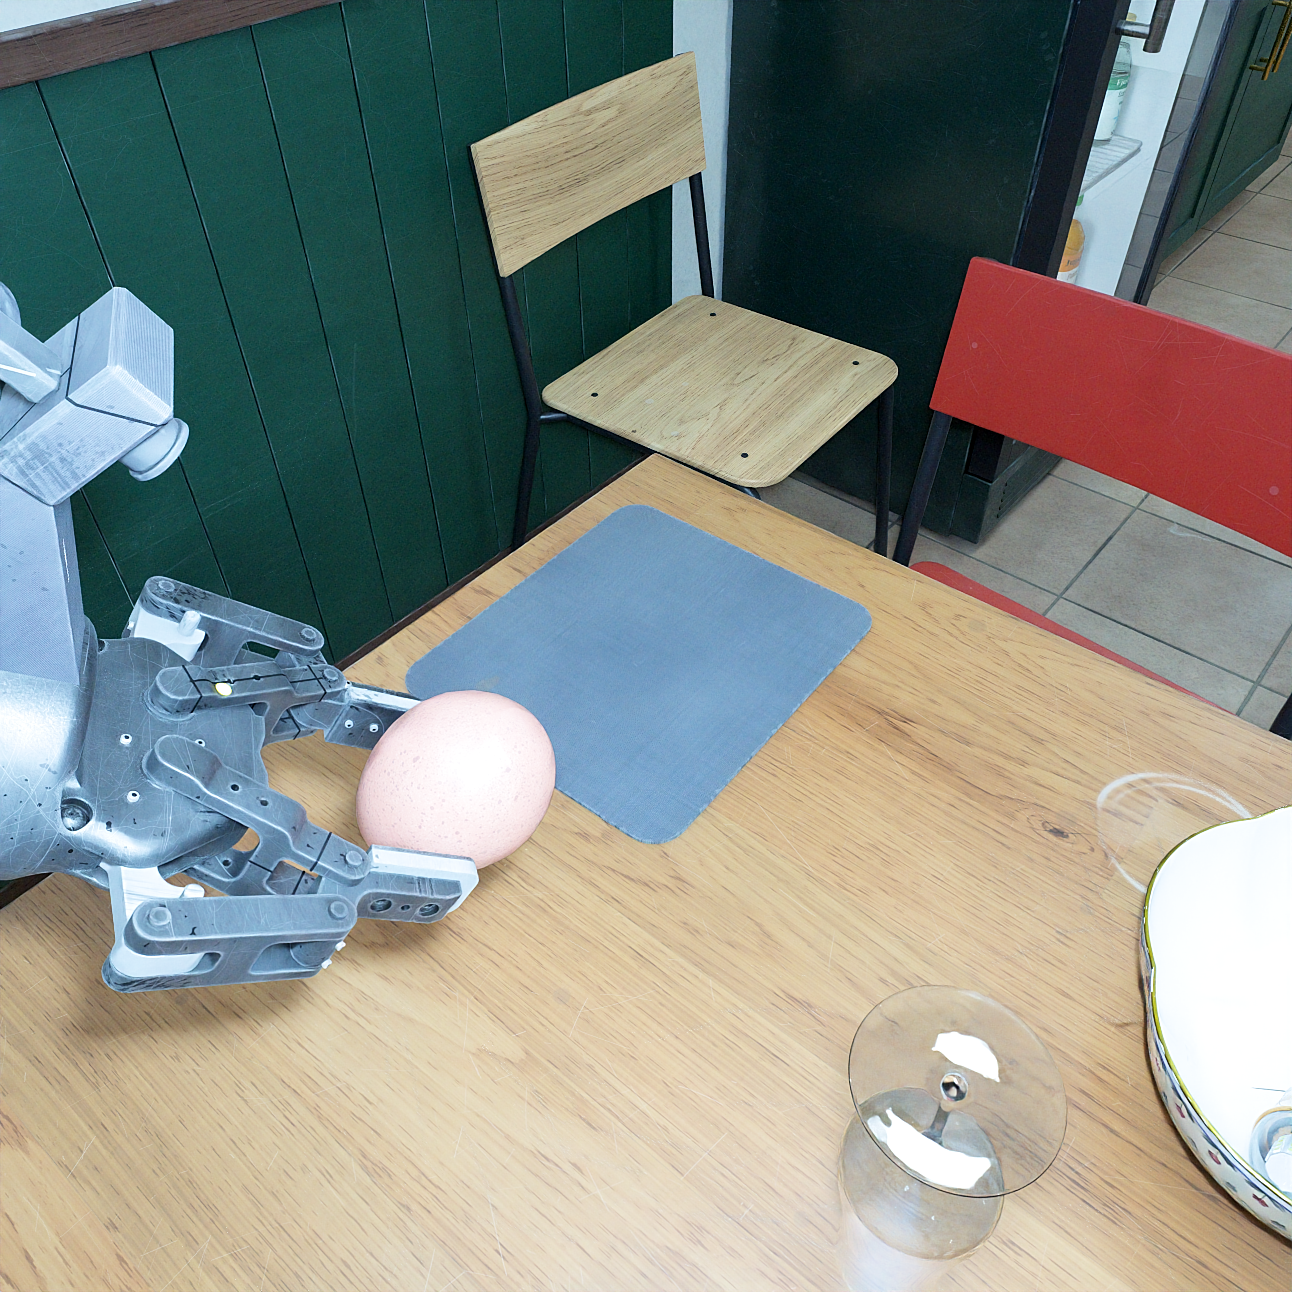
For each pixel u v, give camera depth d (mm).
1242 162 2859
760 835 651
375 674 753
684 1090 540
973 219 1656
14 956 599
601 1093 540
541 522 1945
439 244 1486
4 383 232
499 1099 538
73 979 589
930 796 671
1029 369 1106
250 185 1240
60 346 237
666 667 751
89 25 1036
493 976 586
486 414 1709
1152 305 2704
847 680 743
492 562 1883
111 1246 494
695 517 878
